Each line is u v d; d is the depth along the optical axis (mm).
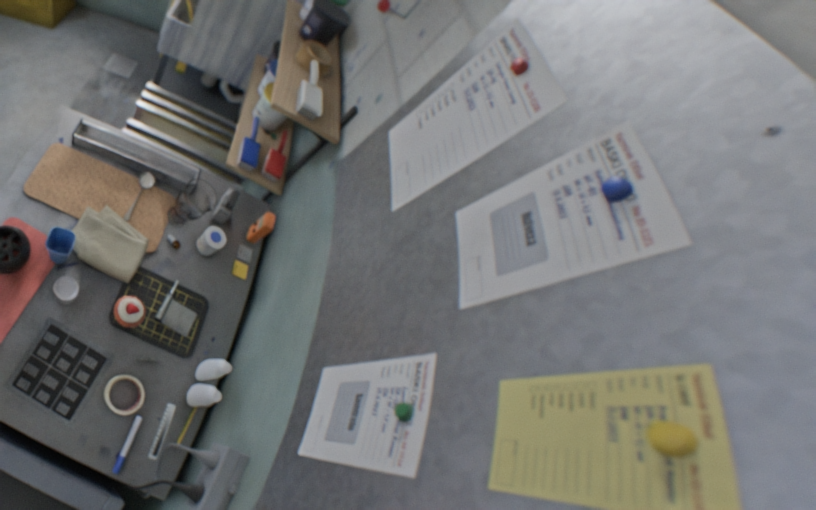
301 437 444
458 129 330
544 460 125
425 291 328
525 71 221
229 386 797
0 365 823
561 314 150
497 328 211
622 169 117
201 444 769
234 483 545
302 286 680
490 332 217
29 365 823
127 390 803
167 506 737
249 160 967
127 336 848
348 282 506
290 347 623
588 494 88
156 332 847
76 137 1009
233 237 941
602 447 92
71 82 2321
